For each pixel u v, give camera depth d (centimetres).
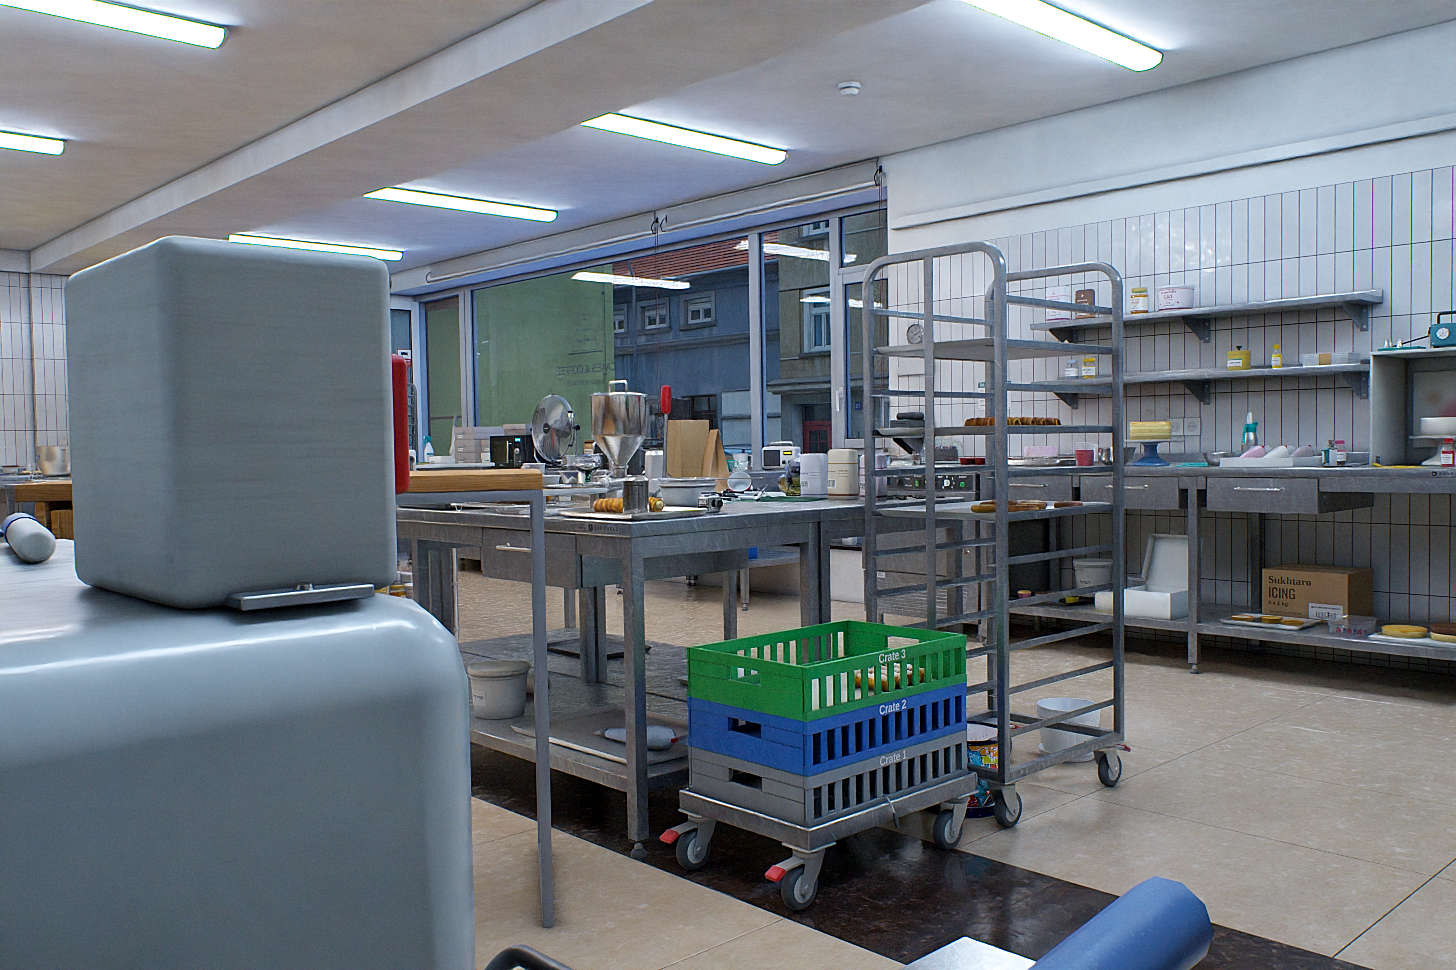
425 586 377.6
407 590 624.1
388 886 34.7
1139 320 580.8
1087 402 628.1
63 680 29.5
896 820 279.3
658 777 304.1
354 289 36.3
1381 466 472.9
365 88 565.2
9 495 757.5
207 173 712.4
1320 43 524.8
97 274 36.7
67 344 39.3
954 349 324.7
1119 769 357.3
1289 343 551.7
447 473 265.7
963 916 260.6
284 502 34.9
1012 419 343.2
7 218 865.2
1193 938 25.5
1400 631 466.6
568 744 331.0
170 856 30.5
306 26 482.3
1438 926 251.2
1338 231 534.2
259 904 32.1
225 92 569.4
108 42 497.1
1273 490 487.3
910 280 709.7
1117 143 610.2
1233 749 394.4
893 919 259.7
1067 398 630.0
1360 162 526.7
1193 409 586.3
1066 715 335.5
